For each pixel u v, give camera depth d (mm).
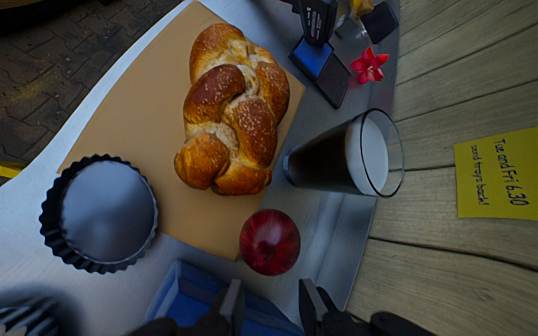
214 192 218
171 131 215
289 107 310
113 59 862
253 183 205
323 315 65
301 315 92
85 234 154
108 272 161
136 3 939
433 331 140
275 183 279
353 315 226
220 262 224
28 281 129
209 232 223
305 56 327
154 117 207
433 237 191
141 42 206
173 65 224
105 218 167
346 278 252
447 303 143
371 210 282
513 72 188
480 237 148
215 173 183
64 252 135
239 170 198
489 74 210
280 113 242
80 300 142
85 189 160
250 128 192
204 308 131
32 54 675
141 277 177
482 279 132
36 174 139
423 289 169
